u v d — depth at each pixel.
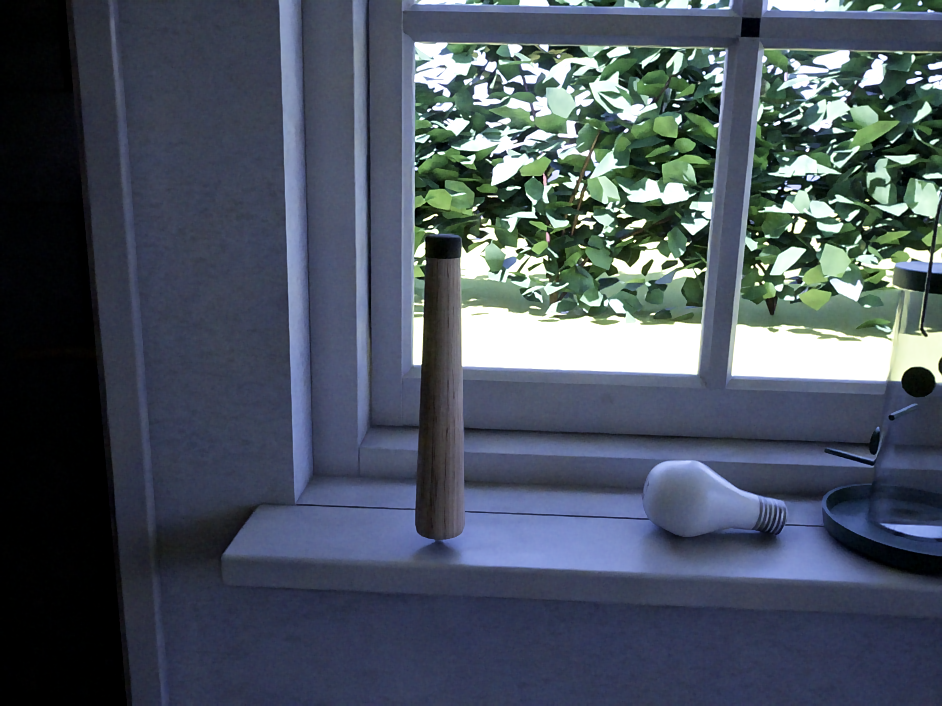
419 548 0.594
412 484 0.706
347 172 0.659
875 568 0.581
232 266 0.620
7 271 0.877
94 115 0.587
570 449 0.720
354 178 0.660
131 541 0.664
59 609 0.969
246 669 0.701
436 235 0.548
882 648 0.669
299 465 0.674
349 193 0.663
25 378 0.904
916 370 0.572
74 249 0.868
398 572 0.573
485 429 0.766
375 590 0.577
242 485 0.661
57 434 0.918
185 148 0.601
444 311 0.551
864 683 0.677
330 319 0.688
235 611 0.688
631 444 0.736
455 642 0.685
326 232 0.671
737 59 0.677
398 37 0.684
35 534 0.948
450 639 0.685
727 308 0.724
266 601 0.685
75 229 0.863
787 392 0.739
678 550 0.600
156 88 0.592
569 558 0.584
